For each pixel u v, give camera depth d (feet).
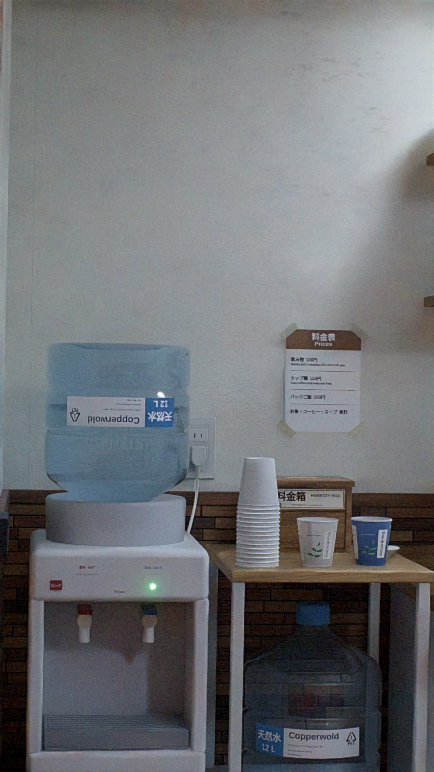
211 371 9.527
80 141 9.412
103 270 9.437
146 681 8.529
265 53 9.554
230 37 9.525
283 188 9.575
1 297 8.271
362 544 8.503
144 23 9.456
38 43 9.375
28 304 9.380
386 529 8.508
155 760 8.128
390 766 9.506
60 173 9.399
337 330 9.618
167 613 8.541
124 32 9.441
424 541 9.694
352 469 9.645
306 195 9.594
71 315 9.414
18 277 9.371
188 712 8.321
